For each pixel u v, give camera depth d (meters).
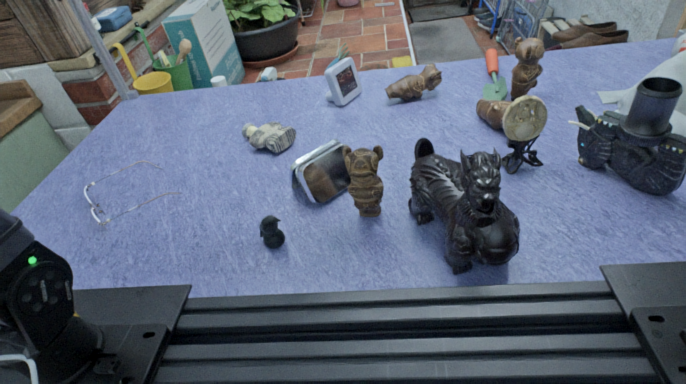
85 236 0.639
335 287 0.499
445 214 0.483
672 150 0.492
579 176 0.593
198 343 0.459
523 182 0.599
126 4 1.433
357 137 0.754
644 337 0.350
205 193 0.684
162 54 1.316
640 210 0.528
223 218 0.628
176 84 1.302
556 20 2.389
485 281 0.477
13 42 1.038
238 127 0.845
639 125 0.491
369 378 0.368
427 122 0.762
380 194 0.554
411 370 0.368
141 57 1.317
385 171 0.664
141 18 1.315
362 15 2.161
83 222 0.667
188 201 0.673
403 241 0.542
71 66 1.075
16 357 0.335
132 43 1.277
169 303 0.456
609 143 0.556
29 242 0.331
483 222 0.423
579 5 2.274
